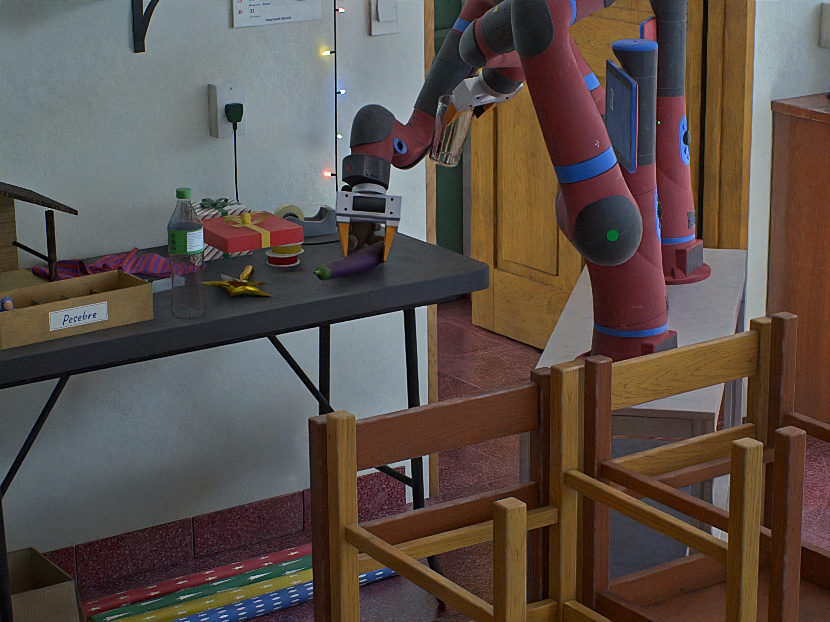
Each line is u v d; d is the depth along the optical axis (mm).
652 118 3719
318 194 4697
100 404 4506
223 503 4742
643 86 3691
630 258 3768
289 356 4387
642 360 3256
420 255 4381
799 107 5307
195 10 4419
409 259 4350
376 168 4268
